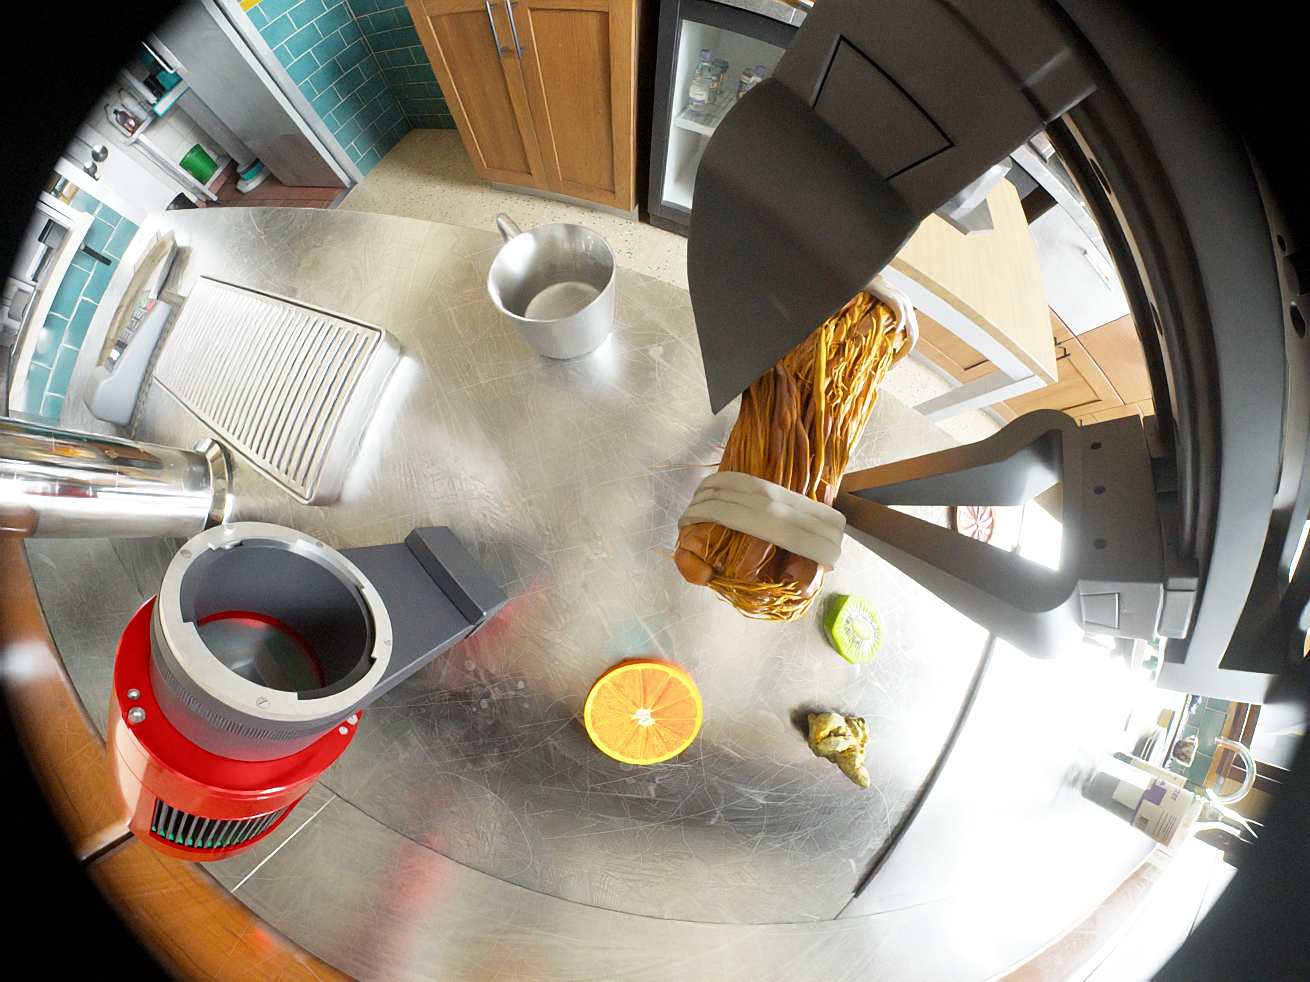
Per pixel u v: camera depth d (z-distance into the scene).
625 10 0.369
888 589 0.198
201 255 0.164
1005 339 0.257
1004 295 0.257
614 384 0.192
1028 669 0.201
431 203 1.108
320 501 0.156
